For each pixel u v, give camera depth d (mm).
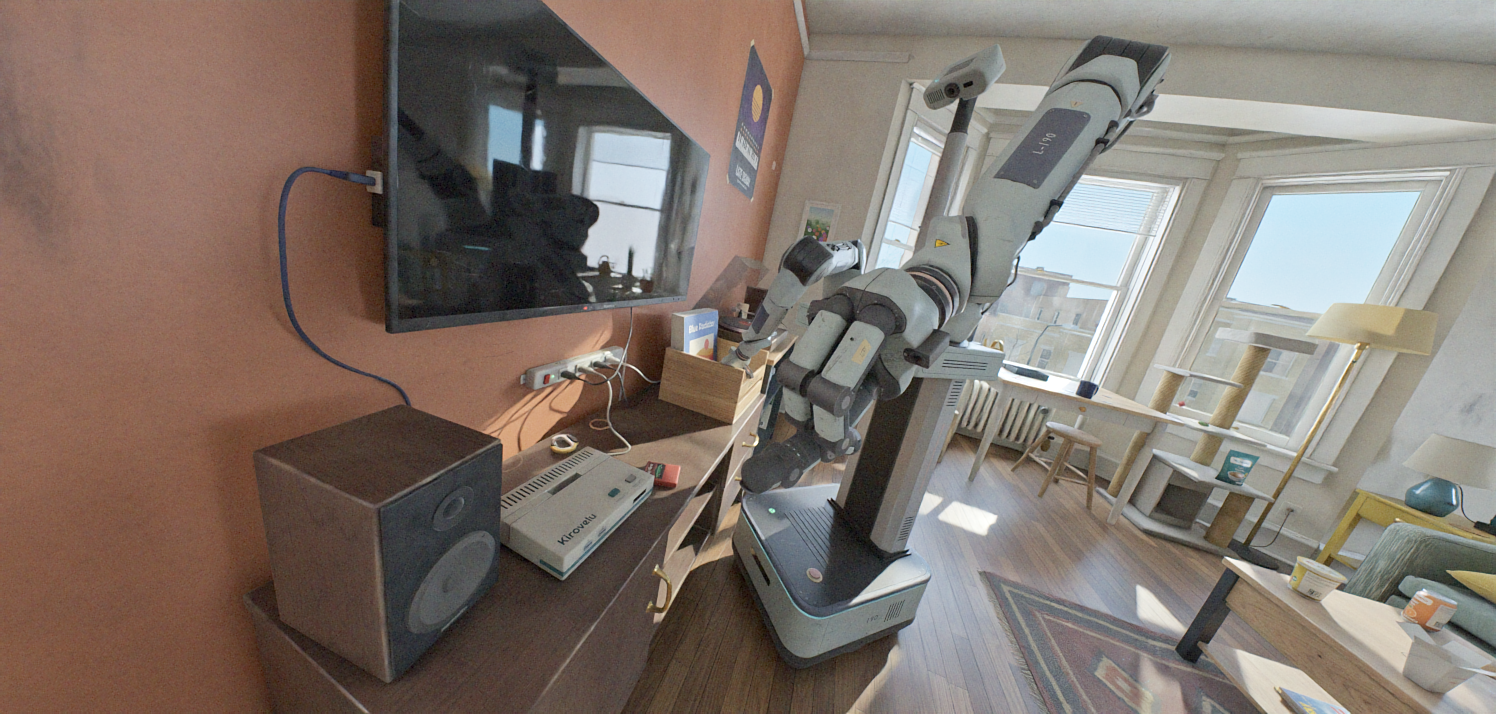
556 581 535
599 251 848
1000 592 1392
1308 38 1578
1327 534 1870
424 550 379
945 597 1328
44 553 300
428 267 508
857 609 963
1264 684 1065
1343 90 1622
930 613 1247
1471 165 1573
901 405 1121
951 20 1985
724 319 1686
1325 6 1415
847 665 1021
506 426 800
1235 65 1735
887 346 262
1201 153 2313
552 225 699
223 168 355
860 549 1148
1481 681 794
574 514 603
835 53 2294
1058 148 325
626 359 1186
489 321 622
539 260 691
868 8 2024
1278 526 2008
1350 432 1826
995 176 335
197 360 368
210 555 407
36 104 255
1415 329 1551
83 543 320
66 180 275
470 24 478
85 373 305
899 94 2240
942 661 1082
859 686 971
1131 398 2622
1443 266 1629
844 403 224
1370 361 1790
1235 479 1898
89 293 298
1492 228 1534
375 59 445
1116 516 2043
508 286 640
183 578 389
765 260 2670
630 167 877
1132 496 2285
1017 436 2839
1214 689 1122
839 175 2420
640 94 843
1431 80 1519
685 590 1159
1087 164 329
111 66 282
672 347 1231
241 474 420
